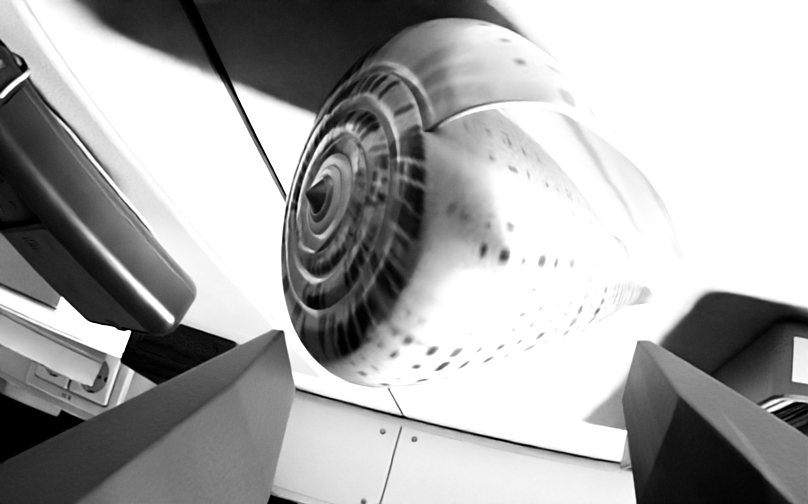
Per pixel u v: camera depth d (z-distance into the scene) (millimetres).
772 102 88
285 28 107
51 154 136
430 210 70
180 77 130
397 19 98
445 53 74
